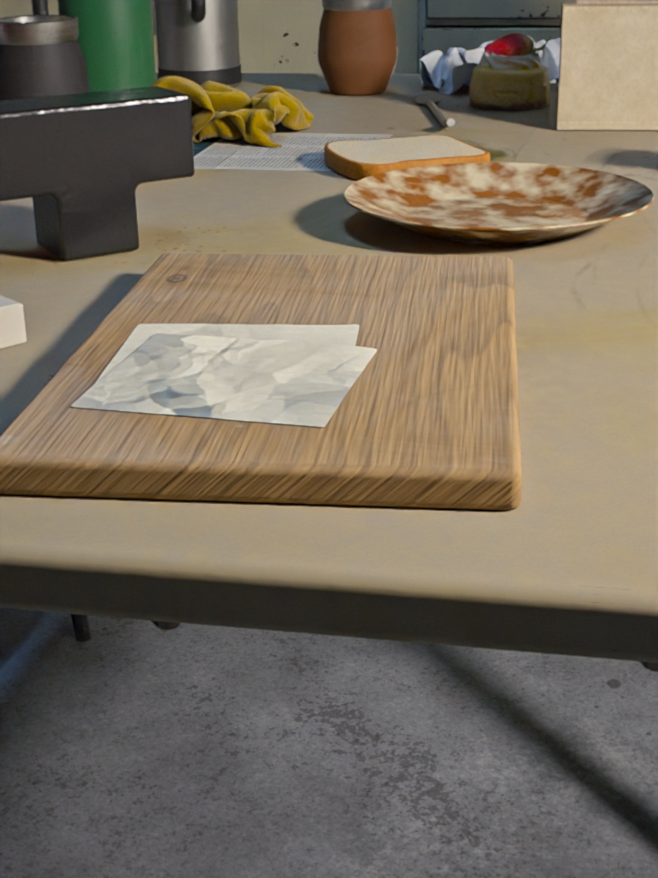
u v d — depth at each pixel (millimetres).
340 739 1618
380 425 518
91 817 1491
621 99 1187
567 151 1115
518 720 1647
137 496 495
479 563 446
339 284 701
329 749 1599
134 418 530
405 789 1526
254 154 1129
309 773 1557
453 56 1443
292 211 931
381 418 524
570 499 490
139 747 1611
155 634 1854
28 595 466
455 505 482
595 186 919
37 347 665
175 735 1632
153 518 482
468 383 559
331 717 1661
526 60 1306
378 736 1622
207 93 1208
